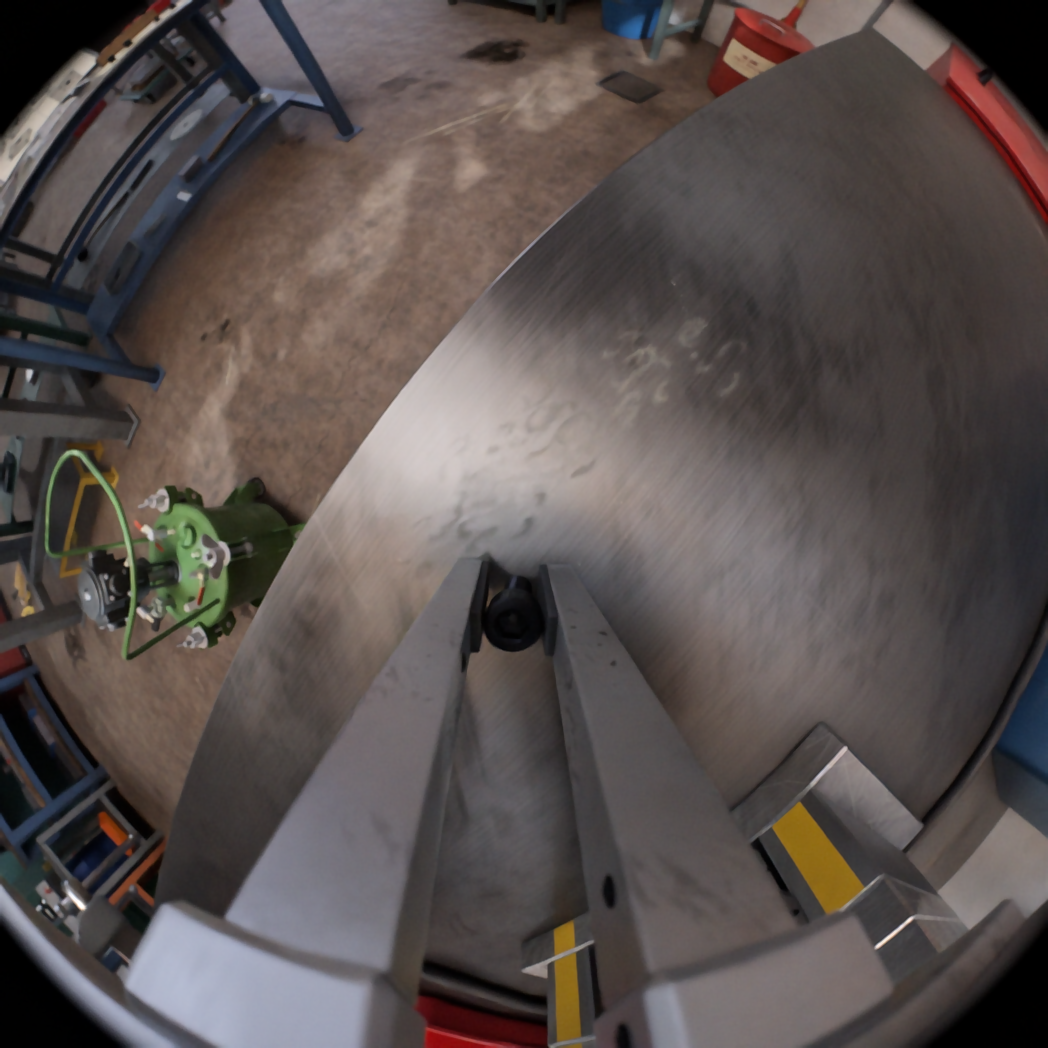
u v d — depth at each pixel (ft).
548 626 0.265
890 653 0.385
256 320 3.007
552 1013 0.284
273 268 2.939
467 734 0.404
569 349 0.356
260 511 2.727
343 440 3.131
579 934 0.406
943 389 0.340
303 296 2.979
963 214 0.283
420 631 0.219
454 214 2.870
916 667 0.387
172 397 3.104
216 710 0.415
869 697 0.393
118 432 2.937
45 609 2.800
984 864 0.395
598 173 2.779
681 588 0.380
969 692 0.393
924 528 0.364
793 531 0.370
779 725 0.397
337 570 0.386
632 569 0.379
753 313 0.344
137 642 3.466
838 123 0.286
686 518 0.372
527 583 0.364
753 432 0.360
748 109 0.299
